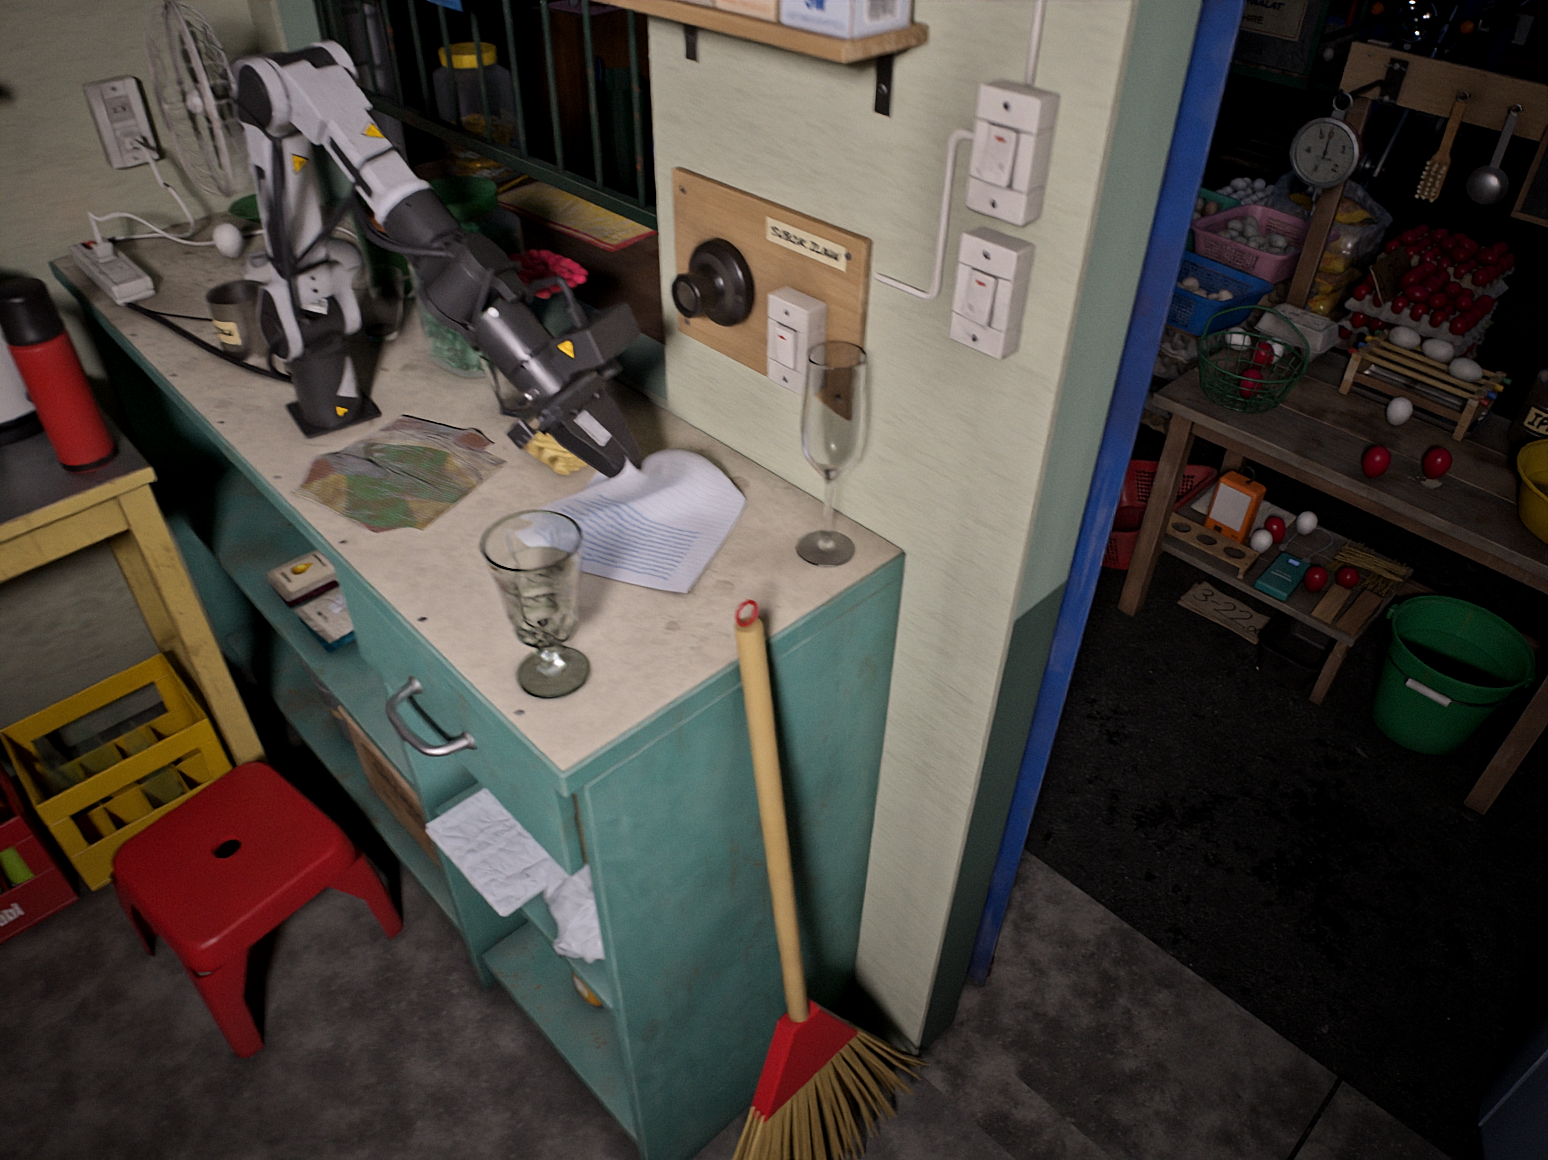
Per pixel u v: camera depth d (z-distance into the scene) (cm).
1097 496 108.6
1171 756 205.4
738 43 92.4
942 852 125.8
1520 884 182.0
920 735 118.6
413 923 175.5
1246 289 294.5
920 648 111.7
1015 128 73.3
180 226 172.0
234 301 137.0
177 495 191.3
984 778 117.0
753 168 98.1
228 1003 149.5
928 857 128.6
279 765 201.3
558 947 118.2
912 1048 155.0
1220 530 225.2
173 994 164.3
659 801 95.5
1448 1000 165.1
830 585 101.7
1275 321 216.0
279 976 167.4
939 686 112.2
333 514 109.9
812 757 112.9
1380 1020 162.7
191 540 199.8
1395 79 187.1
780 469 115.8
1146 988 167.5
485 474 115.2
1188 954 172.2
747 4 78.4
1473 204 451.5
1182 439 207.5
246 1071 155.1
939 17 76.7
